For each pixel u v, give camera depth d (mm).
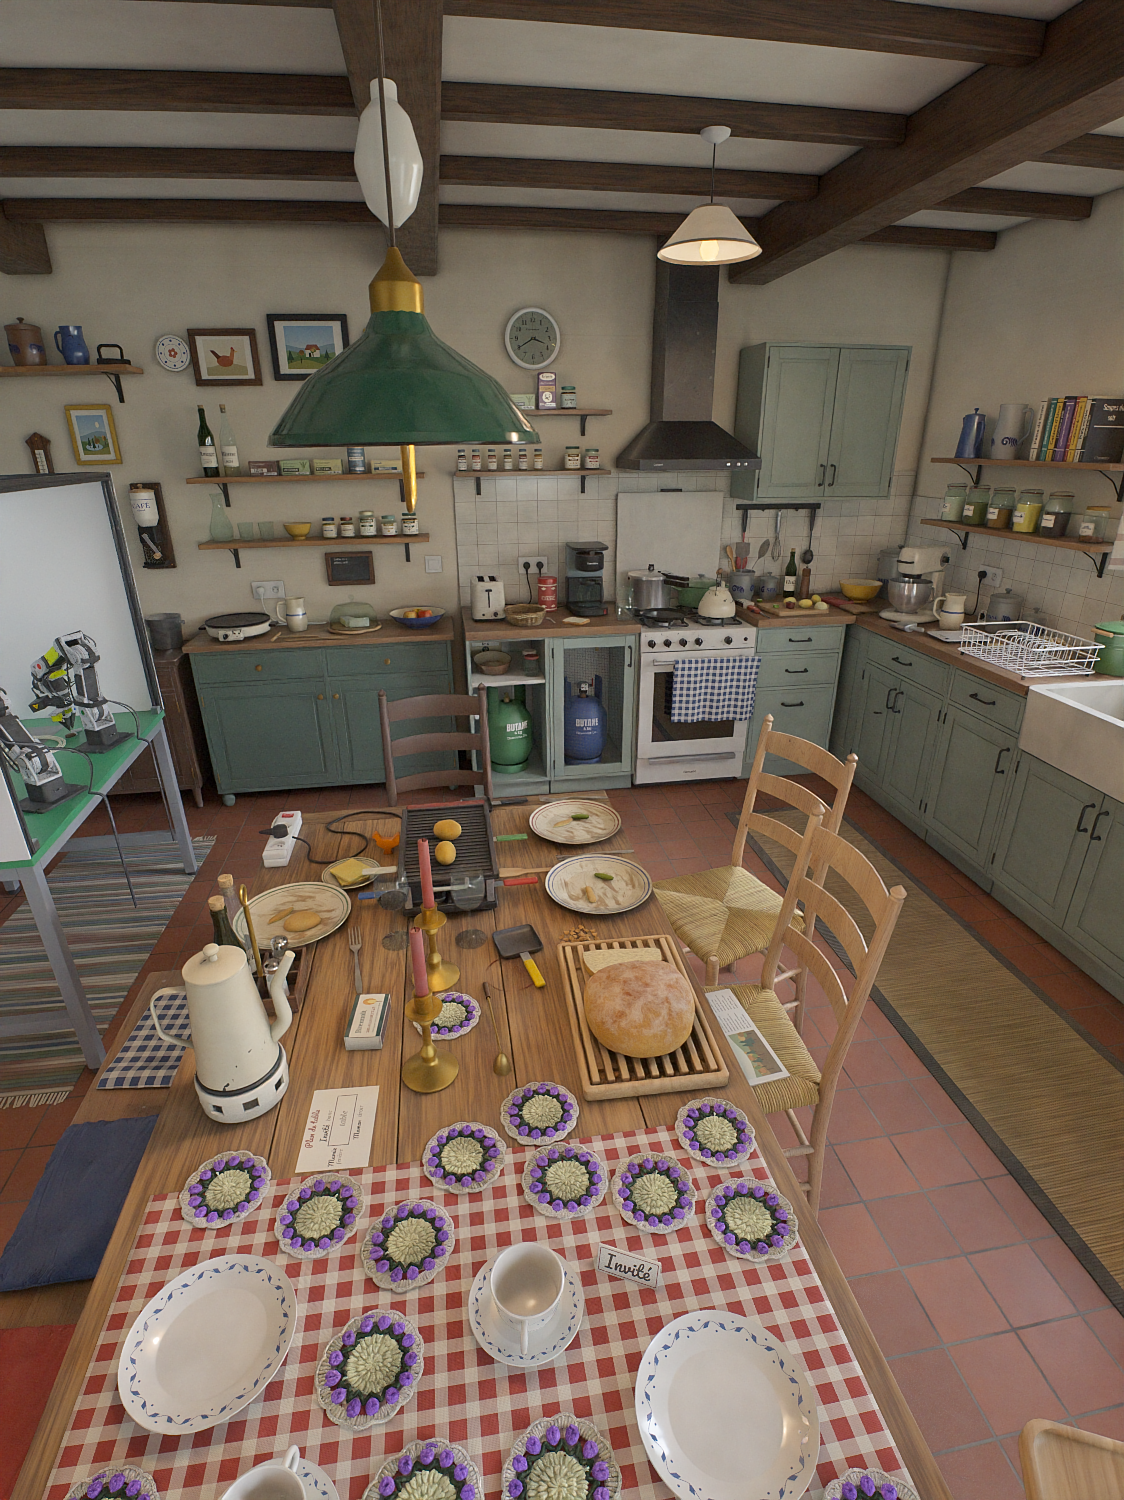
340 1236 954
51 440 3360
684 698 3652
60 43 1690
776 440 3572
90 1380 800
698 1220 977
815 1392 790
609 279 3469
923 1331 1500
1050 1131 1939
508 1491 711
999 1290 1571
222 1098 1099
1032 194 2784
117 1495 703
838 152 2440
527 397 3489
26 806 2106
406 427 790
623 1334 848
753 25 1557
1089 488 2979
